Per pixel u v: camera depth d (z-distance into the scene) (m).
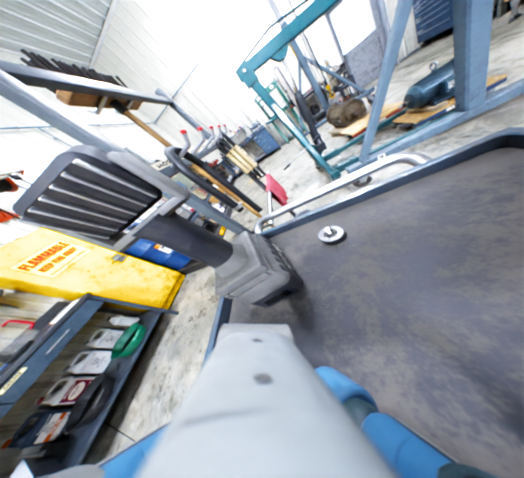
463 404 0.094
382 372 0.121
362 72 4.142
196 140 5.425
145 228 0.134
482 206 0.158
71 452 1.020
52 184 0.099
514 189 0.153
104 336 1.614
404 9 0.721
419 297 0.138
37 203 0.104
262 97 1.414
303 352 0.160
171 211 0.139
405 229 0.187
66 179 0.100
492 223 0.145
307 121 1.549
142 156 3.596
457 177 0.194
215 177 0.482
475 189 0.173
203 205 0.422
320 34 3.587
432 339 0.118
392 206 0.219
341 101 2.436
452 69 1.220
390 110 1.897
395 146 1.169
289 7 3.324
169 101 0.685
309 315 0.182
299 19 1.087
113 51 3.882
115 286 1.681
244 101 4.560
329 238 0.231
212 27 3.555
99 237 0.135
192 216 2.505
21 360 0.980
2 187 1.382
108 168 0.107
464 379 0.100
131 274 1.849
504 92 0.922
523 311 0.104
